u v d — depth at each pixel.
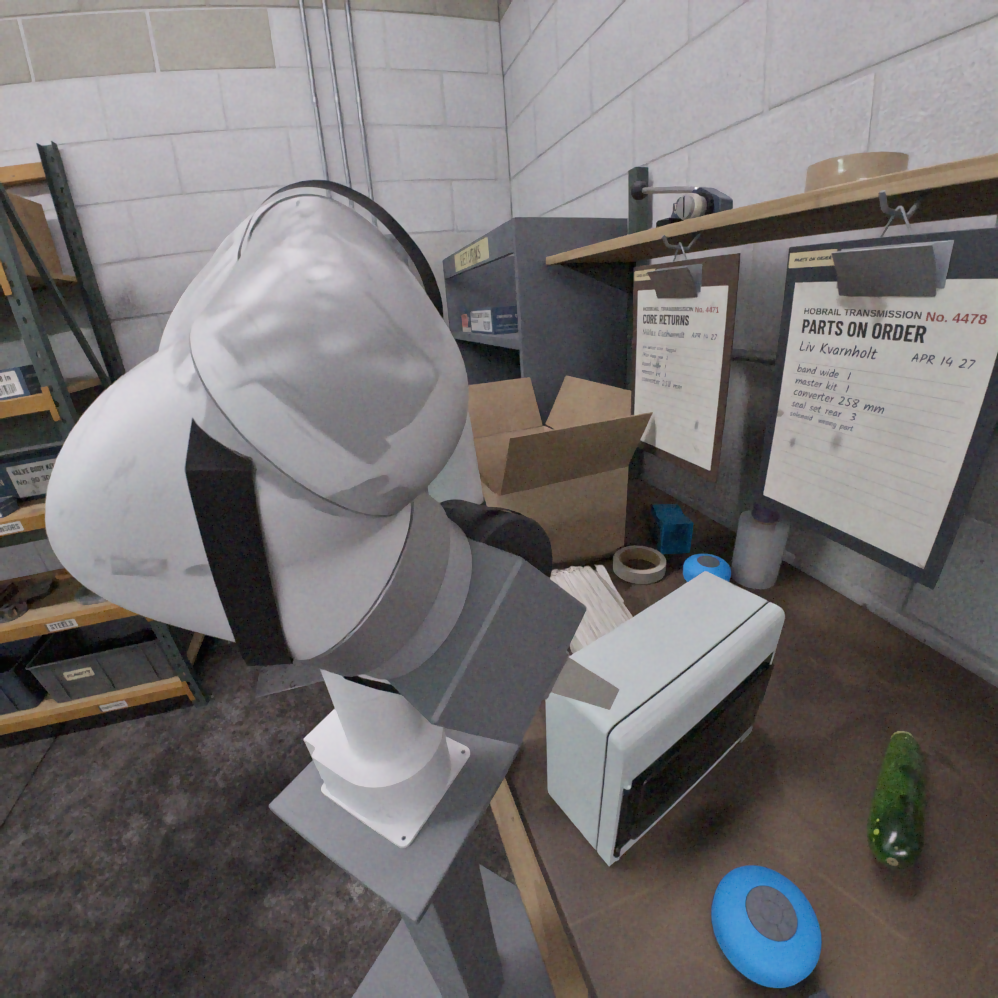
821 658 0.600
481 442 1.098
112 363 1.507
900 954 0.291
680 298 0.617
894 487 0.387
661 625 0.423
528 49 1.350
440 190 1.671
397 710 0.398
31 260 1.179
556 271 1.082
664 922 0.342
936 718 0.482
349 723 0.391
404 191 1.633
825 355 0.429
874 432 0.396
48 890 1.028
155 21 1.183
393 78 1.469
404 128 1.549
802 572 0.796
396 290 0.096
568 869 0.392
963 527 0.536
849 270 0.374
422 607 0.138
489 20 1.484
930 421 0.345
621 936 0.336
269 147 1.434
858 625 0.650
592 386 1.005
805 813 0.410
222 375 0.084
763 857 0.379
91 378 1.510
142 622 1.843
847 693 0.538
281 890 1.061
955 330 0.313
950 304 0.312
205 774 1.390
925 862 0.347
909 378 0.355
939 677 0.536
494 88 1.583
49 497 0.092
